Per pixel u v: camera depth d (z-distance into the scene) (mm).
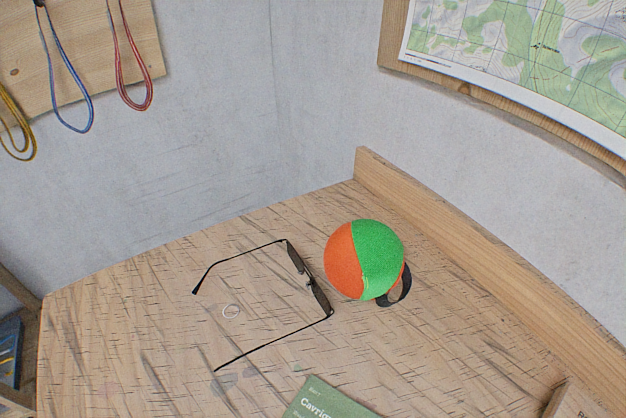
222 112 697
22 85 344
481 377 273
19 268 560
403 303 339
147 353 268
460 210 370
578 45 163
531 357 289
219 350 281
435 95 332
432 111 347
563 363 282
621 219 201
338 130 558
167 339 283
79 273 707
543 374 273
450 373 277
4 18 238
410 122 389
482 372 277
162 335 285
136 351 268
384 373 275
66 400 214
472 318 327
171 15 466
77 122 484
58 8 304
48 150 471
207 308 316
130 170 640
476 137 309
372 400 255
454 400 256
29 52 317
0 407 382
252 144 818
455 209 370
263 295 335
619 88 152
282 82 684
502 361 286
